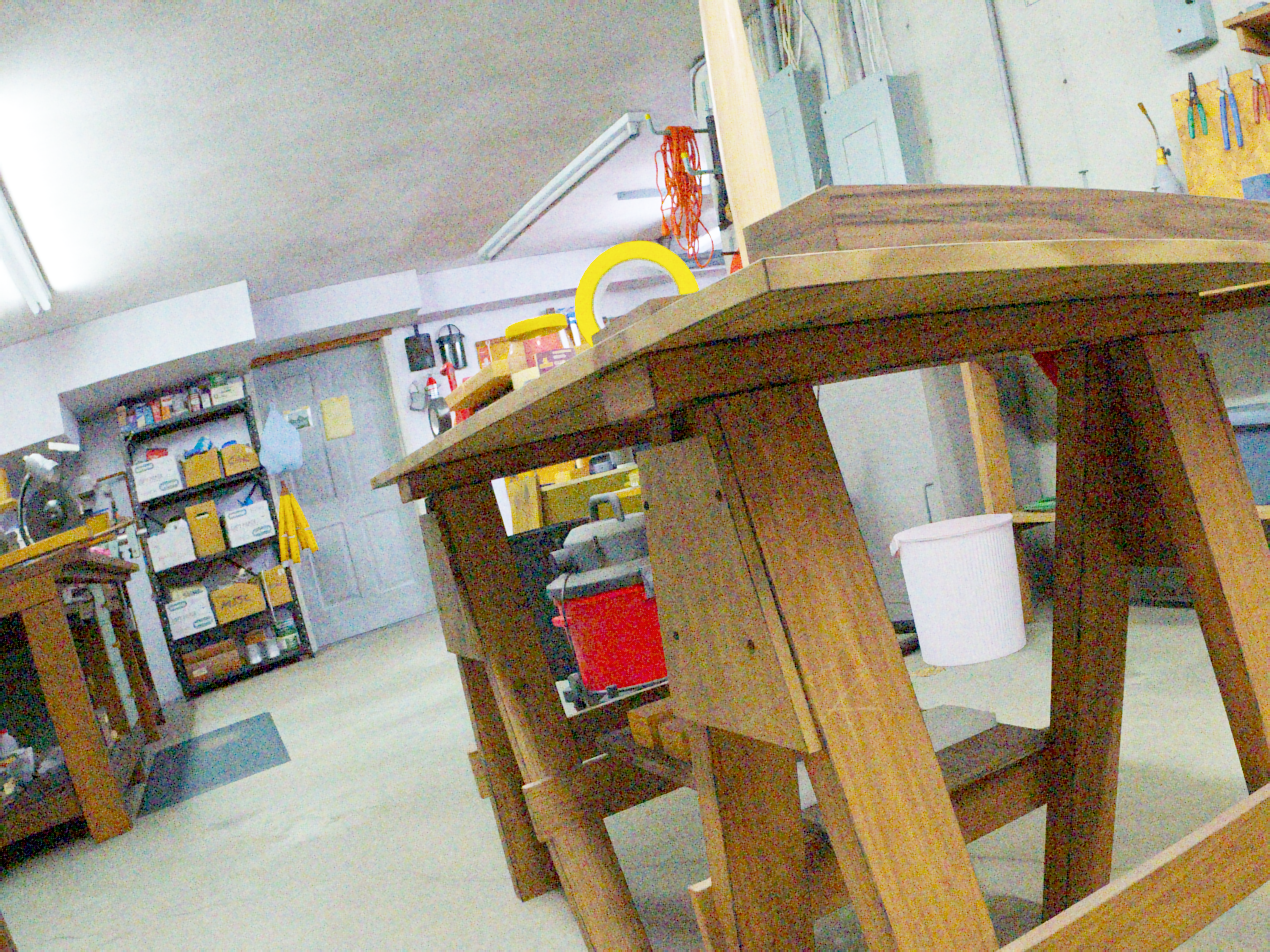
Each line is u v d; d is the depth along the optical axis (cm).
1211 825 86.3
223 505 606.1
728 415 66.4
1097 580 107.0
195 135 290.9
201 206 362.1
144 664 491.2
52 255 333.7
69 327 439.1
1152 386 89.9
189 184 332.7
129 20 196.4
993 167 290.7
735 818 87.6
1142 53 236.2
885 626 71.5
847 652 69.7
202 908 196.7
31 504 257.7
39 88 204.2
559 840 138.5
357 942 166.2
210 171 329.4
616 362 65.1
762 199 60.8
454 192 477.7
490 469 137.6
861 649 70.3
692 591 73.9
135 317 462.7
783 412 68.6
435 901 178.6
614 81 385.8
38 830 261.1
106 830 273.1
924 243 55.0
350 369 653.1
